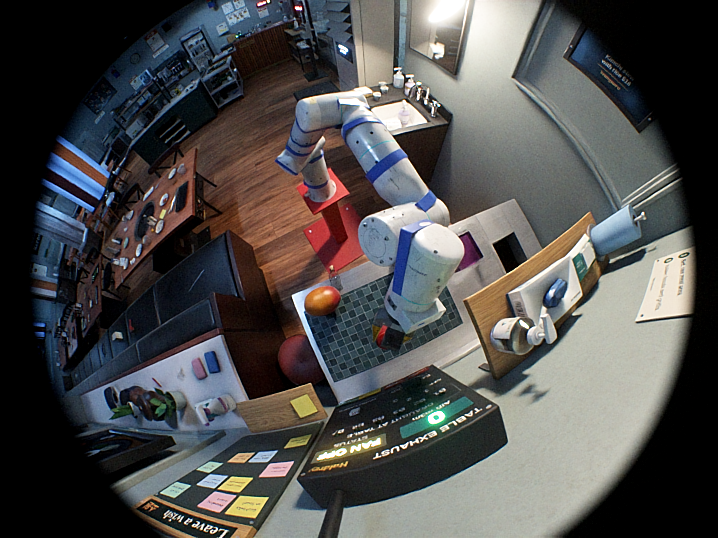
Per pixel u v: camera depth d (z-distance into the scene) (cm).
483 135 97.9
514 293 42.9
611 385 12.0
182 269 146.5
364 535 11.7
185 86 175.9
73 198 39.9
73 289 201.7
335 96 46.4
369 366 85.1
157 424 78.1
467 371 60.4
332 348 87.3
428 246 34.5
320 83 253.2
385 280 92.3
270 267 191.0
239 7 154.7
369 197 200.7
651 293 13.4
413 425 29.0
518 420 24.0
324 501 19.5
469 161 124.1
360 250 188.7
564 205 66.9
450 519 10.8
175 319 100.6
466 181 139.1
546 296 39.1
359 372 84.7
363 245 45.4
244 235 199.7
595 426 9.3
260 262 192.6
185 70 231.2
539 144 64.4
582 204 55.4
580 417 13.1
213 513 12.7
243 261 156.3
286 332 178.1
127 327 139.9
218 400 74.4
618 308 23.7
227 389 86.3
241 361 99.8
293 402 71.9
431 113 118.7
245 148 228.0
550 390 24.9
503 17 26.2
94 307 117.7
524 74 44.2
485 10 28.9
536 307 39.6
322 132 59.8
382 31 83.8
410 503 16.9
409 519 13.4
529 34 24.1
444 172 160.7
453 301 88.9
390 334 47.4
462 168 135.6
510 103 64.9
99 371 89.9
